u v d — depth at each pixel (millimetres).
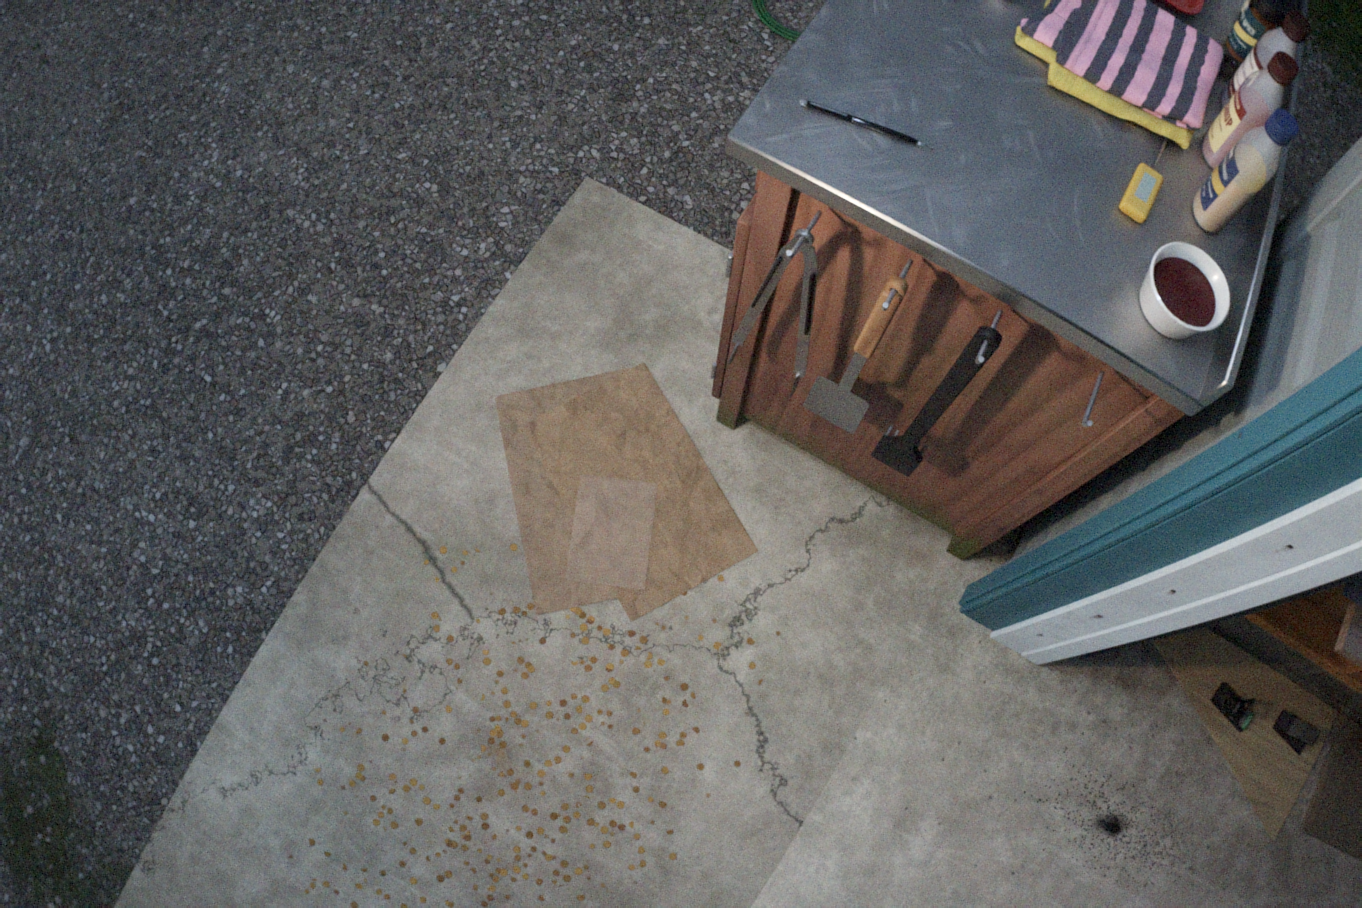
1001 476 1384
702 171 2002
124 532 1736
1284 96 990
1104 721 1655
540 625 1705
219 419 1815
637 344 1876
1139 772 1621
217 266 1922
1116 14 1023
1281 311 945
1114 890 1547
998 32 1039
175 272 1918
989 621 1667
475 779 1615
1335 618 1561
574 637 1698
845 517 1776
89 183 1997
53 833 1527
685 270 1928
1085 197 968
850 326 1252
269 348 1864
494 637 1696
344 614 1702
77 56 2135
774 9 2153
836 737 1649
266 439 1804
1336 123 2141
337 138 2024
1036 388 1118
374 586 1720
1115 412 1057
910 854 1581
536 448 1804
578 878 1563
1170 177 982
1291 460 740
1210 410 1035
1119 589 1186
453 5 2149
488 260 1929
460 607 1712
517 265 1926
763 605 1723
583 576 1731
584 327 1886
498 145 2017
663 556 1744
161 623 1682
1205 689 1665
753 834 1593
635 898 1554
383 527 1755
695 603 1722
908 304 1123
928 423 1205
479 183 1987
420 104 2053
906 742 1646
